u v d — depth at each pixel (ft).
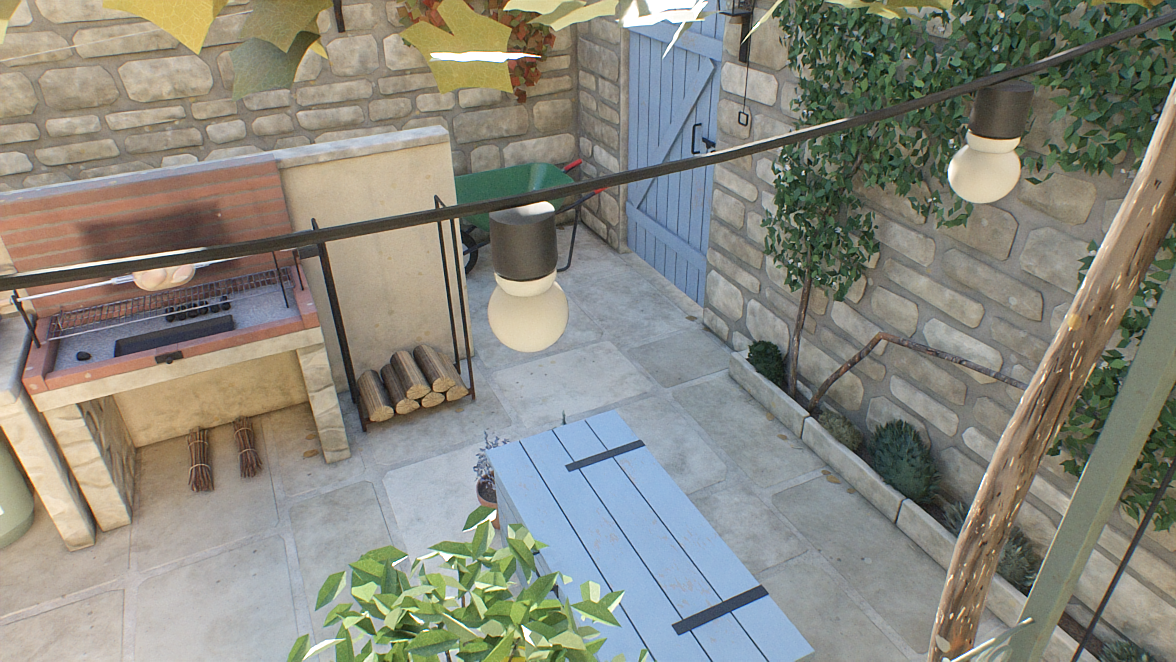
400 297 12.193
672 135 13.643
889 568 9.248
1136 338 6.926
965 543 4.014
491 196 16.141
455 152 16.026
